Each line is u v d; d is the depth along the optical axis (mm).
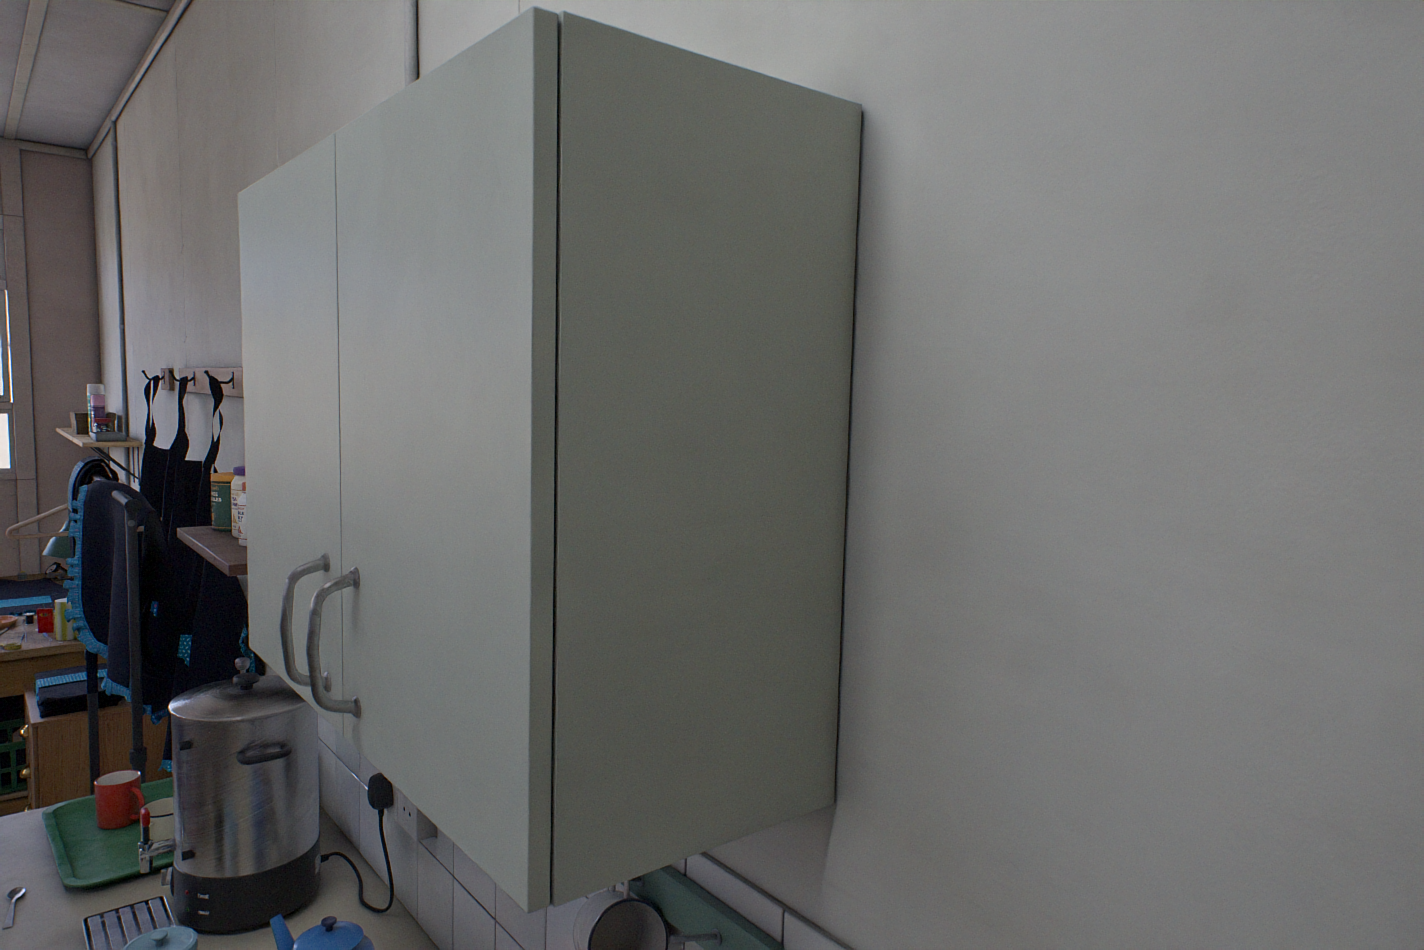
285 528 1086
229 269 2580
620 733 669
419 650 773
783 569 757
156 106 3346
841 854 824
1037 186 649
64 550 3886
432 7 1439
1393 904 504
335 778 1971
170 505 2968
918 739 751
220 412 2464
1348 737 516
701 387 687
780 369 735
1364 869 513
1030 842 674
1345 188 507
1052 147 639
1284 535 536
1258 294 542
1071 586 641
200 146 2802
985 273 684
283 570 1100
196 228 2902
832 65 794
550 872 650
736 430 712
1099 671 627
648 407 659
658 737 691
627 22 1030
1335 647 519
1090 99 616
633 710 675
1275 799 546
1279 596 540
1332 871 525
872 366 772
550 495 618
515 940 1329
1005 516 679
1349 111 504
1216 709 569
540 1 1178
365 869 1804
